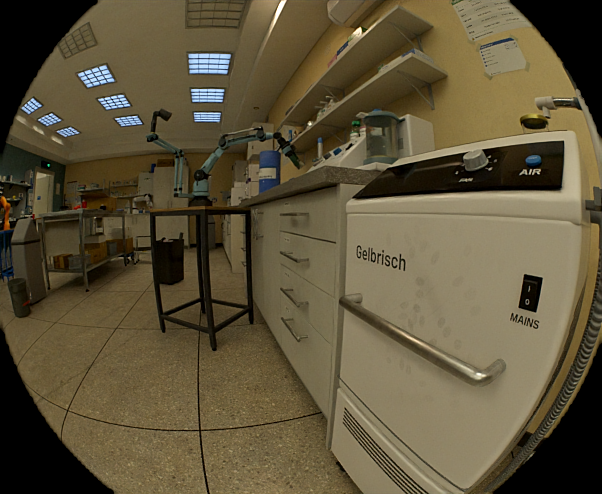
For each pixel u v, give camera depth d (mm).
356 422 458
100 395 708
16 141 1682
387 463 336
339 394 541
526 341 162
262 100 3344
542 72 346
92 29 1062
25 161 2477
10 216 2098
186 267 3694
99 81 2253
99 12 825
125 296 2111
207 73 2952
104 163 5208
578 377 90
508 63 477
